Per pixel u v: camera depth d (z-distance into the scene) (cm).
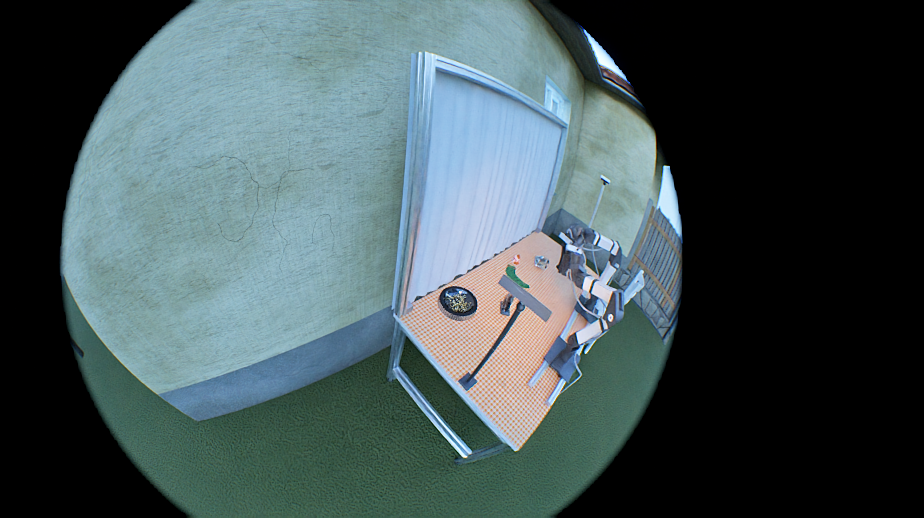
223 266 72.7
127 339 54.7
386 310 143.3
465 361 87.6
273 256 82.9
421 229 88.1
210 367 90.8
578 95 156.4
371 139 78.1
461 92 62.2
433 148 70.0
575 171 246.6
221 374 97.3
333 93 61.2
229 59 37.5
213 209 60.9
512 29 68.1
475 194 97.4
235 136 53.2
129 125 28.2
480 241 121.6
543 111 84.7
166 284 60.8
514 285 51.9
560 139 124.7
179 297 66.4
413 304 112.6
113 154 28.3
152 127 34.7
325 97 60.8
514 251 148.9
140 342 60.1
